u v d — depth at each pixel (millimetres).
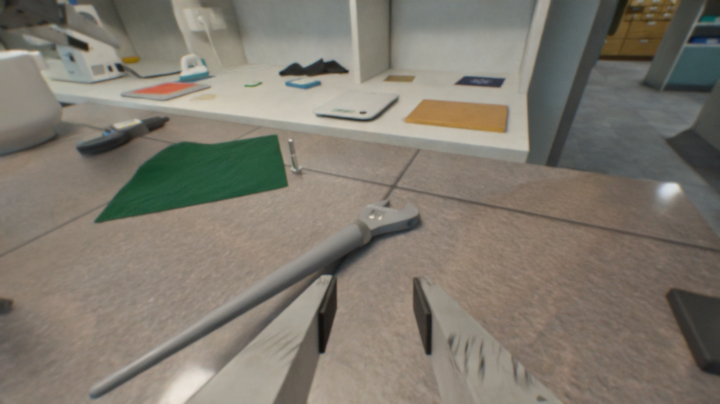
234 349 206
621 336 202
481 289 239
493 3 996
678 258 258
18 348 213
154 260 284
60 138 586
